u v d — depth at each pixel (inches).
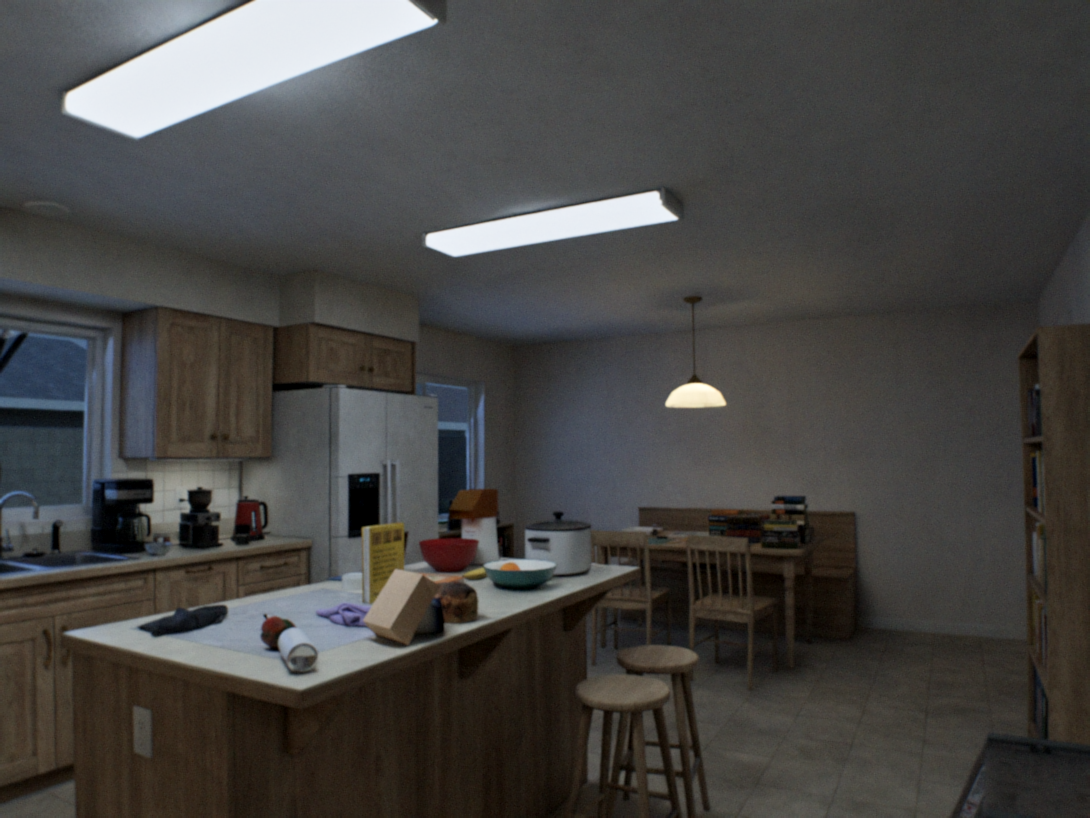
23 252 122.01
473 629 77.81
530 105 88.94
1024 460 135.77
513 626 84.68
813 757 128.30
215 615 79.41
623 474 265.13
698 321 238.55
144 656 66.93
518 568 102.62
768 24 71.49
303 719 66.39
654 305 212.17
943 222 134.55
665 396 258.85
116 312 150.32
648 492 260.25
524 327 247.34
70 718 115.85
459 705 90.89
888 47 75.24
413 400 183.28
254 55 71.14
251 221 131.44
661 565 238.25
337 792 72.41
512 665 101.96
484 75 81.55
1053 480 104.89
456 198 121.63
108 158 101.36
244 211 125.90
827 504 231.12
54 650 114.49
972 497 211.39
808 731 140.69
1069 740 101.97
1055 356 105.45
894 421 222.74
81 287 130.84
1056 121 91.42
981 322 212.25
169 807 65.25
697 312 223.17
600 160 106.24
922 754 127.55
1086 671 101.50
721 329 250.25
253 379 165.19
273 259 157.46
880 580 222.46
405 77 81.67
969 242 147.49
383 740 78.65
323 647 69.68
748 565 168.16
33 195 114.57
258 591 150.76
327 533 161.00
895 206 125.92
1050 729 103.24
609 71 80.91
